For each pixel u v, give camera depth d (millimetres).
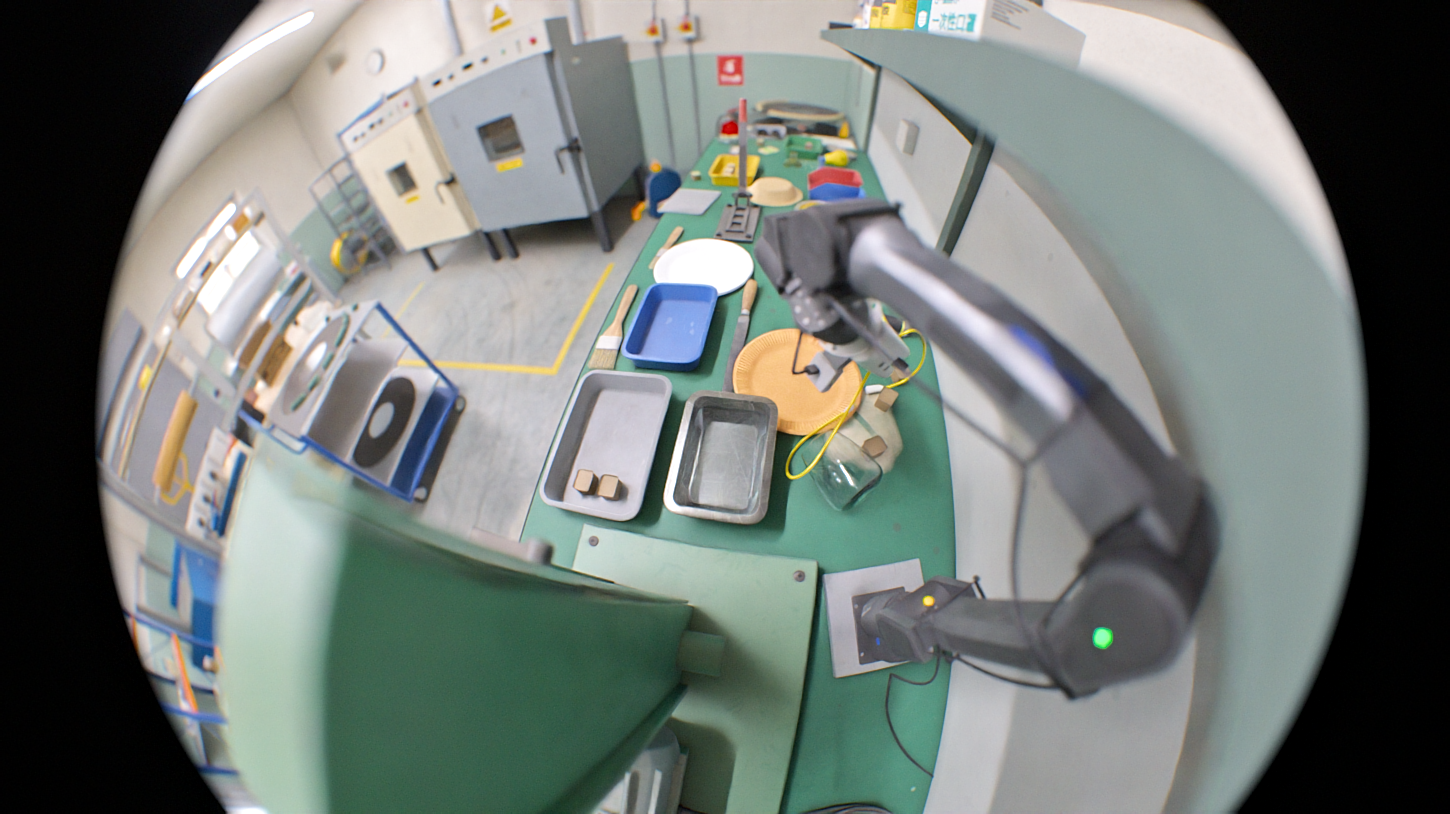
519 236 2512
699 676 392
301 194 1561
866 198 211
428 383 1386
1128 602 69
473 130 1271
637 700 209
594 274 2130
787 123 1635
